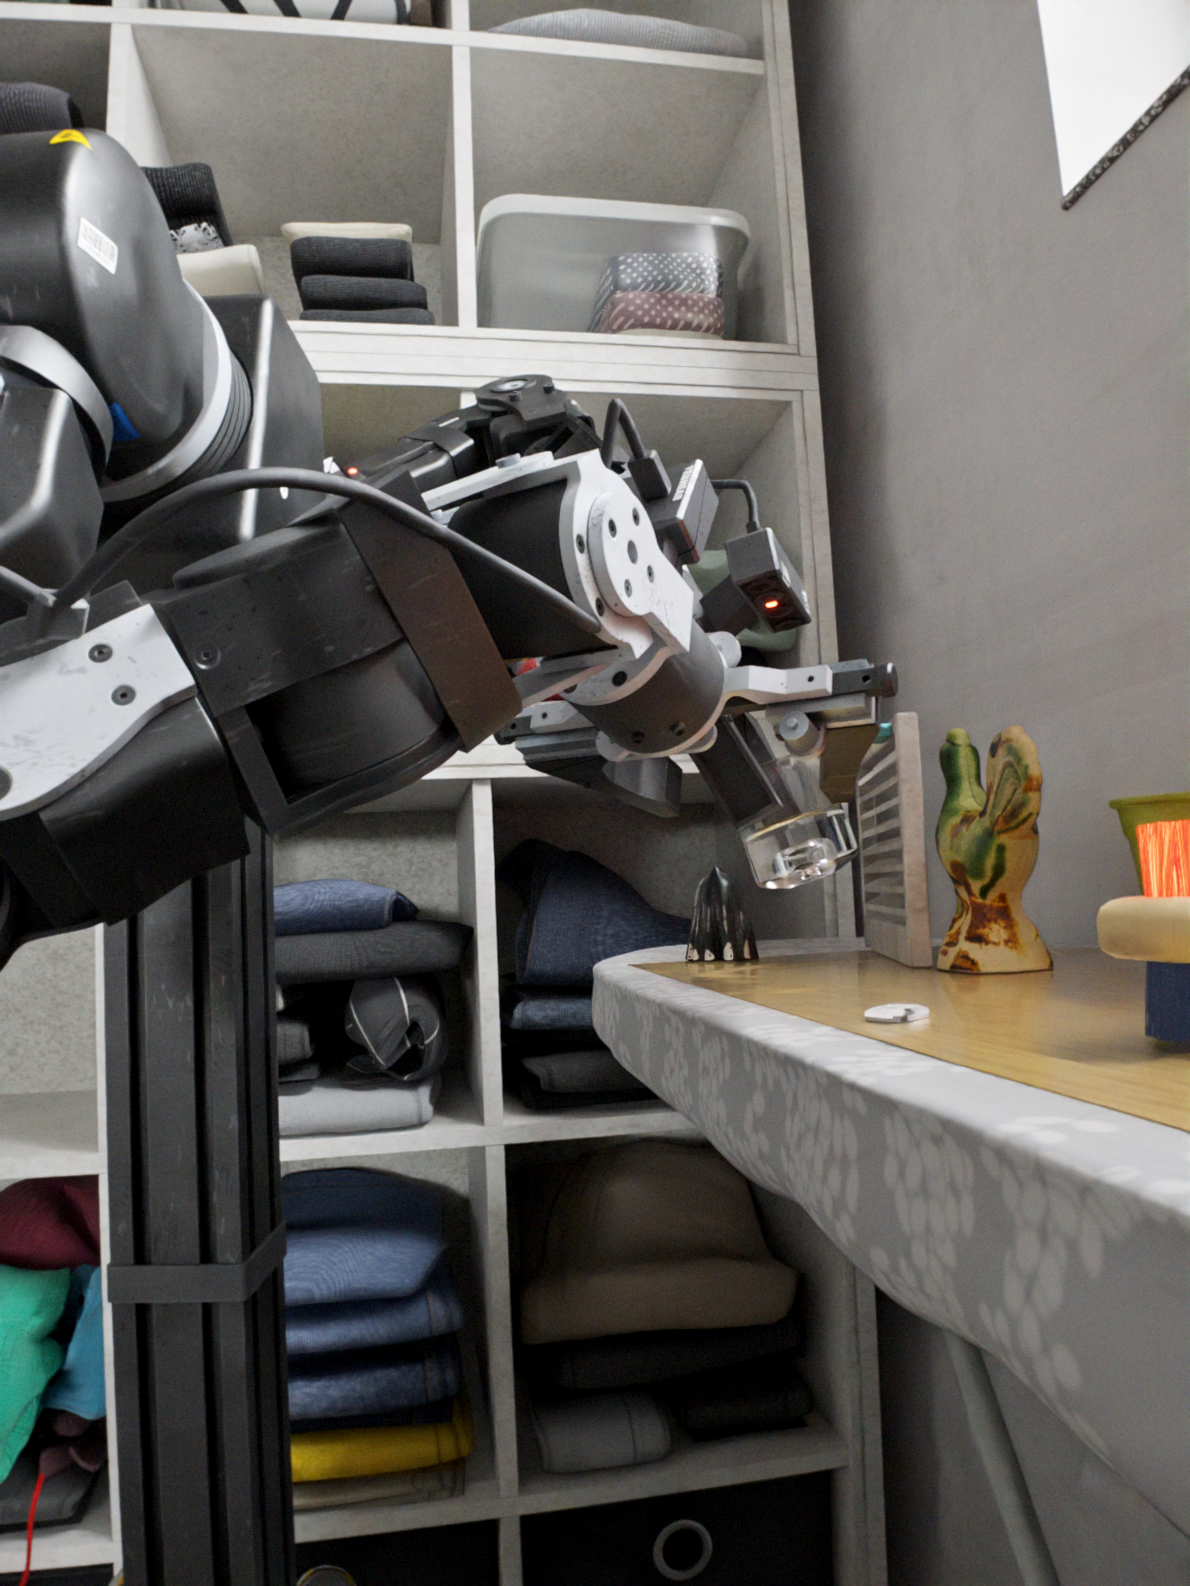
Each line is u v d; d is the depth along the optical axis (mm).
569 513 320
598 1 1453
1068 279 798
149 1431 463
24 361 317
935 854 1039
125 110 1029
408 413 1109
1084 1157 198
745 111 1216
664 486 421
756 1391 1056
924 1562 1077
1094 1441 193
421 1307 1003
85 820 257
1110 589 766
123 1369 457
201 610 277
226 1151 465
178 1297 458
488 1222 992
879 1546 1019
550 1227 1170
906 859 619
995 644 922
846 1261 1040
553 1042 1134
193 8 1075
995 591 919
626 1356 1021
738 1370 1065
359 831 1362
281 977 987
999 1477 454
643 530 349
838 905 1073
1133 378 731
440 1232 1143
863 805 824
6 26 1027
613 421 401
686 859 1434
